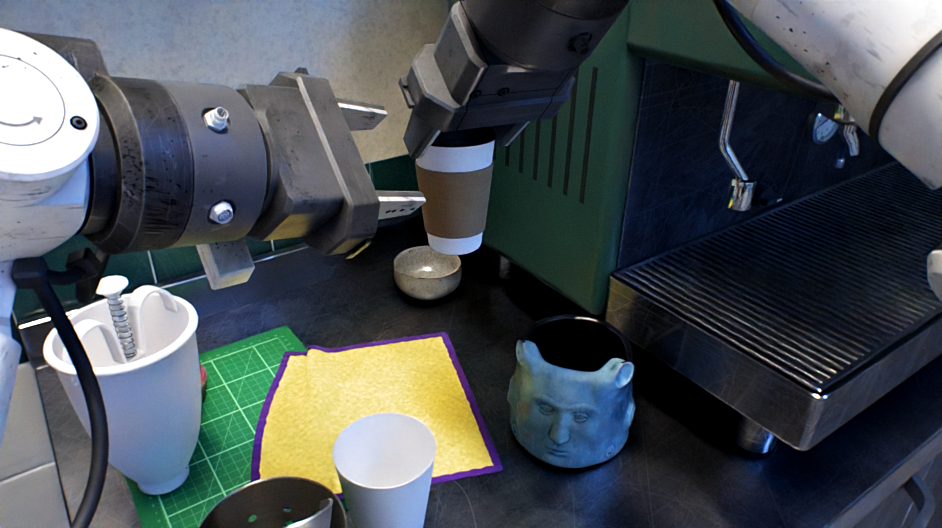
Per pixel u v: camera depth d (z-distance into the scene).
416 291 0.880
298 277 0.930
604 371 0.620
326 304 0.904
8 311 0.320
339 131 0.425
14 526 0.861
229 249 0.442
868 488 0.639
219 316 0.877
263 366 0.784
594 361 0.721
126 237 0.326
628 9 0.596
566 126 0.699
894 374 0.633
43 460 0.848
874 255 0.754
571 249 0.746
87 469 0.650
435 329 0.856
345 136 0.427
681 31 0.556
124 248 0.333
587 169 0.691
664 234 0.747
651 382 0.770
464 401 0.736
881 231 0.806
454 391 0.750
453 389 0.753
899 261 0.743
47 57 0.274
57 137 0.266
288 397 0.736
